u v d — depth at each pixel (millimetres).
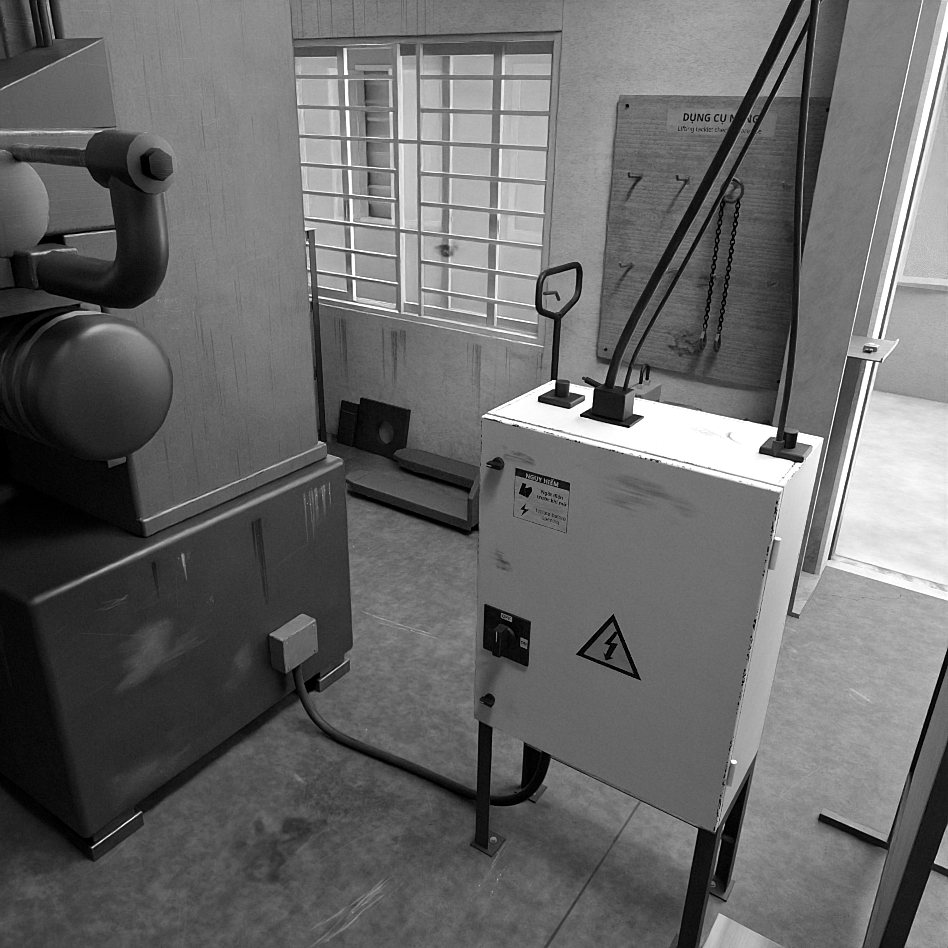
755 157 3043
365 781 2373
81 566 1893
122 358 1505
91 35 1626
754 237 3139
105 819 2074
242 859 2119
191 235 1930
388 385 4489
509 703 1890
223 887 2042
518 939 1933
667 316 3438
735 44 2978
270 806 2281
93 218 1485
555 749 1855
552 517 1642
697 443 1543
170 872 2079
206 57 1848
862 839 2224
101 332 1470
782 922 1989
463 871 2101
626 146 3299
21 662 1887
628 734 1719
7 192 1349
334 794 2326
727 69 3020
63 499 2190
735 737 1598
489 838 2191
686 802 1692
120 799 2099
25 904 1987
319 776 2387
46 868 2081
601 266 3556
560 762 2245
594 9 3216
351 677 2803
